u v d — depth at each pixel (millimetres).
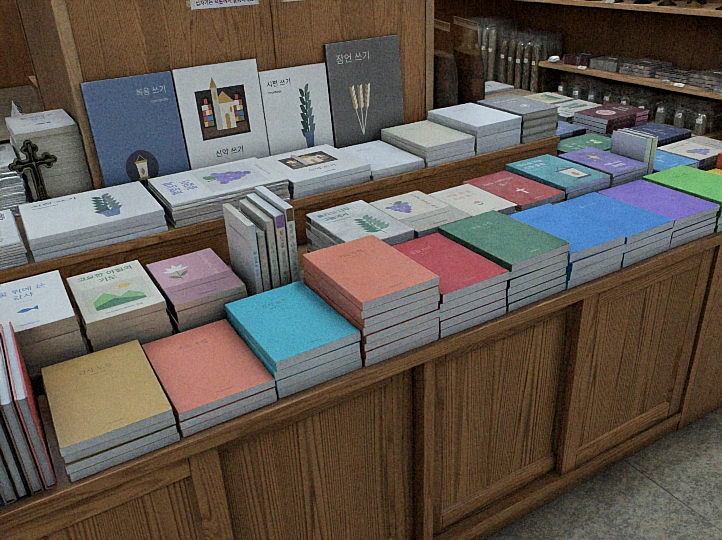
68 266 1258
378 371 1076
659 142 1886
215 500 1022
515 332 1296
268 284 1214
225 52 1523
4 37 6263
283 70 1598
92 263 1280
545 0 3858
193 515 1023
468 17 4879
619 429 1603
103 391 956
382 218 1377
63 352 1043
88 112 1405
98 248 1272
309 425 1109
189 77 1489
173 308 1124
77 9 1338
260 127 1607
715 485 1573
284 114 1632
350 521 1259
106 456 888
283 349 1011
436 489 1346
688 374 1665
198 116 1524
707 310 1579
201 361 1041
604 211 1434
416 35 1765
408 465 1270
